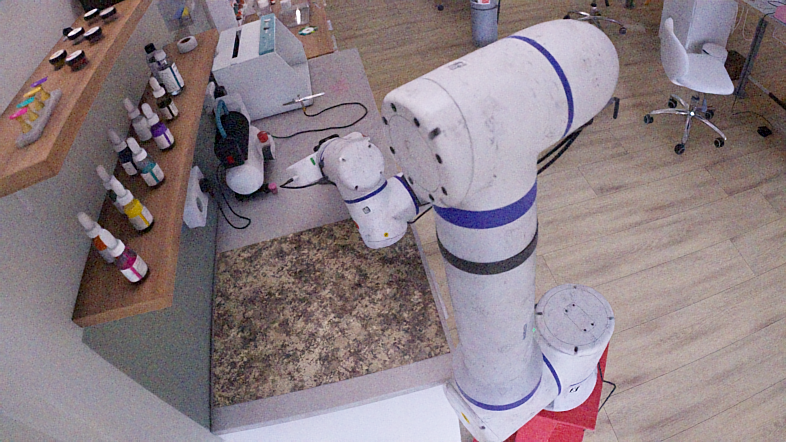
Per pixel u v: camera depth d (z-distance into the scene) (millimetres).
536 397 772
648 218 2196
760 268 1883
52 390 502
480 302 552
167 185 748
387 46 3723
